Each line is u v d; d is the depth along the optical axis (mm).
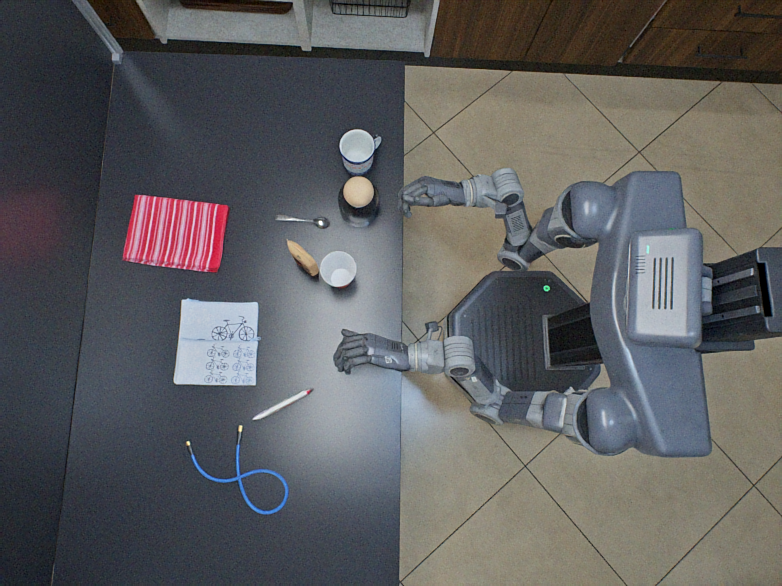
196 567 1146
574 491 1902
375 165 1326
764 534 1896
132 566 1142
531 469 1910
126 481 1173
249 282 1262
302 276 1269
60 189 1131
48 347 1101
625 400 962
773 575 1872
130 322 1236
